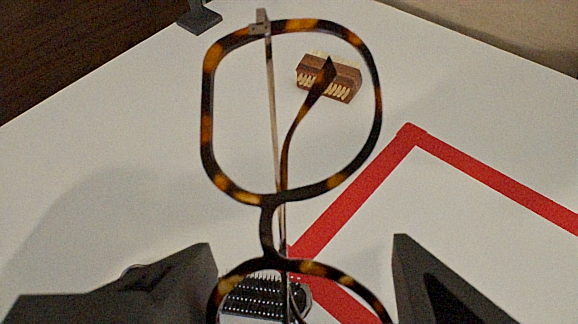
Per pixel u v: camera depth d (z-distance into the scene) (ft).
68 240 1.405
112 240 1.393
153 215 1.445
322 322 1.171
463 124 1.609
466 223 1.335
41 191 1.552
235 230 1.383
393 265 0.416
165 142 1.666
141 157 1.624
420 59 1.881
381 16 2.124
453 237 1.307
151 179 1.549
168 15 3.761
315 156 1.562
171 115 1.765
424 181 1.452
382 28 2.056
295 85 1.829
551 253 1.248
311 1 2.266
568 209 1.338
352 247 1.312
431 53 1.903
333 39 2.027
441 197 1.405
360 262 1.278
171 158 1.609
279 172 0.472
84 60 3.339
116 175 1.574
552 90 1.693
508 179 1.430
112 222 1.439
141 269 0.363
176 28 2.195
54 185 1.566
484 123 1.604
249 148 1.612
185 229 1.400
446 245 1.292
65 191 1.543
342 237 1.337
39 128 1.776
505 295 1.179
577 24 2.687
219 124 1.709
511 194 1.391
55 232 1.430
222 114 1.745
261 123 1.694
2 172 1.628
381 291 1.215
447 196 1.406
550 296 1.166
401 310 0.384
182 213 1.442
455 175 1.459
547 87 1.706
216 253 1.334
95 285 1.293
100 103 1.851
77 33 3.176
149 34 3.706
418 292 0.342
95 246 1.383
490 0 2.991
